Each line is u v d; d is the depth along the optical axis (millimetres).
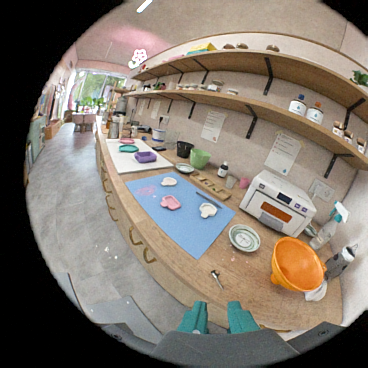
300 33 685
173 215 293
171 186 412
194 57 527
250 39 496
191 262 193
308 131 404
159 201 318
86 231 523
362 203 270
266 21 731
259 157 662
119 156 416
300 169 561
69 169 836
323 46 262
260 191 396
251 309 117
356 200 323
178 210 319
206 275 176
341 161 433
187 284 155
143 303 346
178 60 586
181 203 352
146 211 262
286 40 383
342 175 438
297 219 329
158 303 407
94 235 565
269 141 620
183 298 340
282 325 70
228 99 481
